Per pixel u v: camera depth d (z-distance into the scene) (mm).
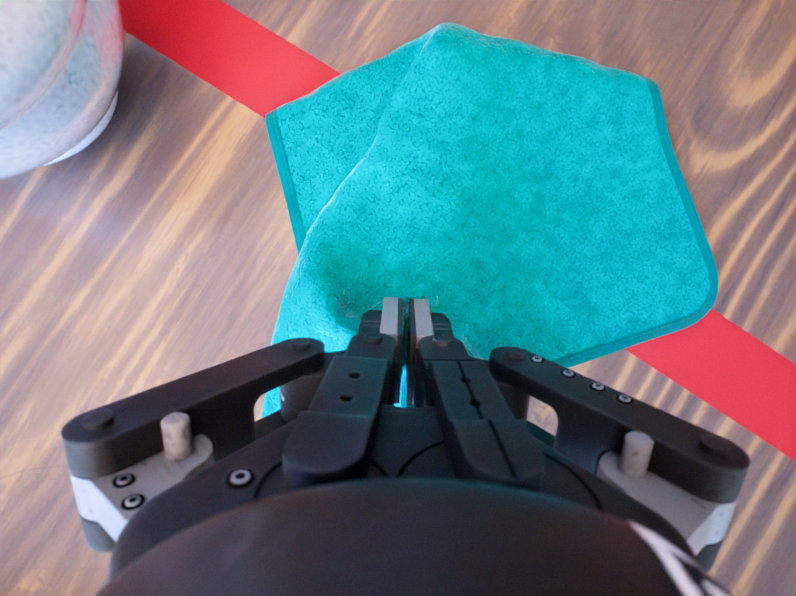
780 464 183
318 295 165
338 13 196
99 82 135
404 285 176
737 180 189
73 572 185
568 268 186
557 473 78
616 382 186
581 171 188
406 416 93
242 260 191
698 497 83
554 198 187
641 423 92
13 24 100
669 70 192
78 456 78
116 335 190
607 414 95
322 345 121
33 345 190
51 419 188
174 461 86
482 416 83
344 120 185
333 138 186
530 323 184
